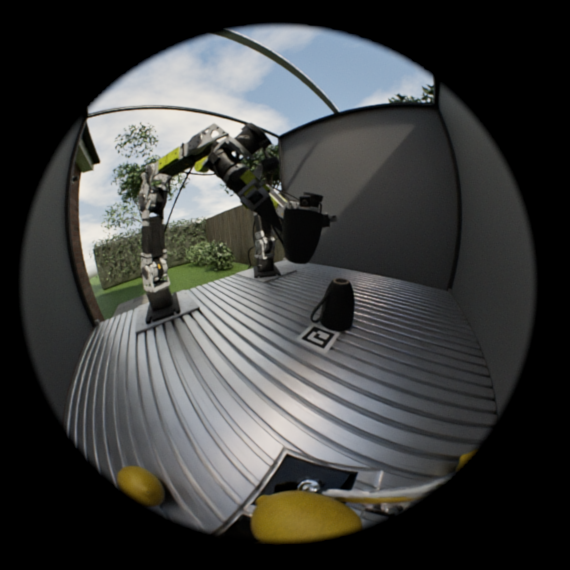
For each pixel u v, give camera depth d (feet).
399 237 1.796
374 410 0.447
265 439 0.402
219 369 0.773
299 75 0.694
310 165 2.377
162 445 0.273
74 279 0.704
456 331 0.693
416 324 0.940
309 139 2.124
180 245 17.625
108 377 0.483
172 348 0.906
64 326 0.394
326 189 2.375
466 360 0.411
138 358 0.741
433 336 0.757
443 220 1.185
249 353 0.909
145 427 0.322
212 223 17.590
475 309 0.612
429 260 1.528
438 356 0.572
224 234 16.000
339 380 0.672
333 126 1.698
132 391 0.480
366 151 1.593
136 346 0.875
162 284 1.400
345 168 1.974
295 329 1.129
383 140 1.305
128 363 0.667
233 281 2.301
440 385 0.395
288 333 1.089
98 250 9.195
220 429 0.429
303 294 1.716
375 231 2.051
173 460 0.227
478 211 0.502
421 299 1.298
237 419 0.488
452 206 0.996
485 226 0.434
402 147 1.162
